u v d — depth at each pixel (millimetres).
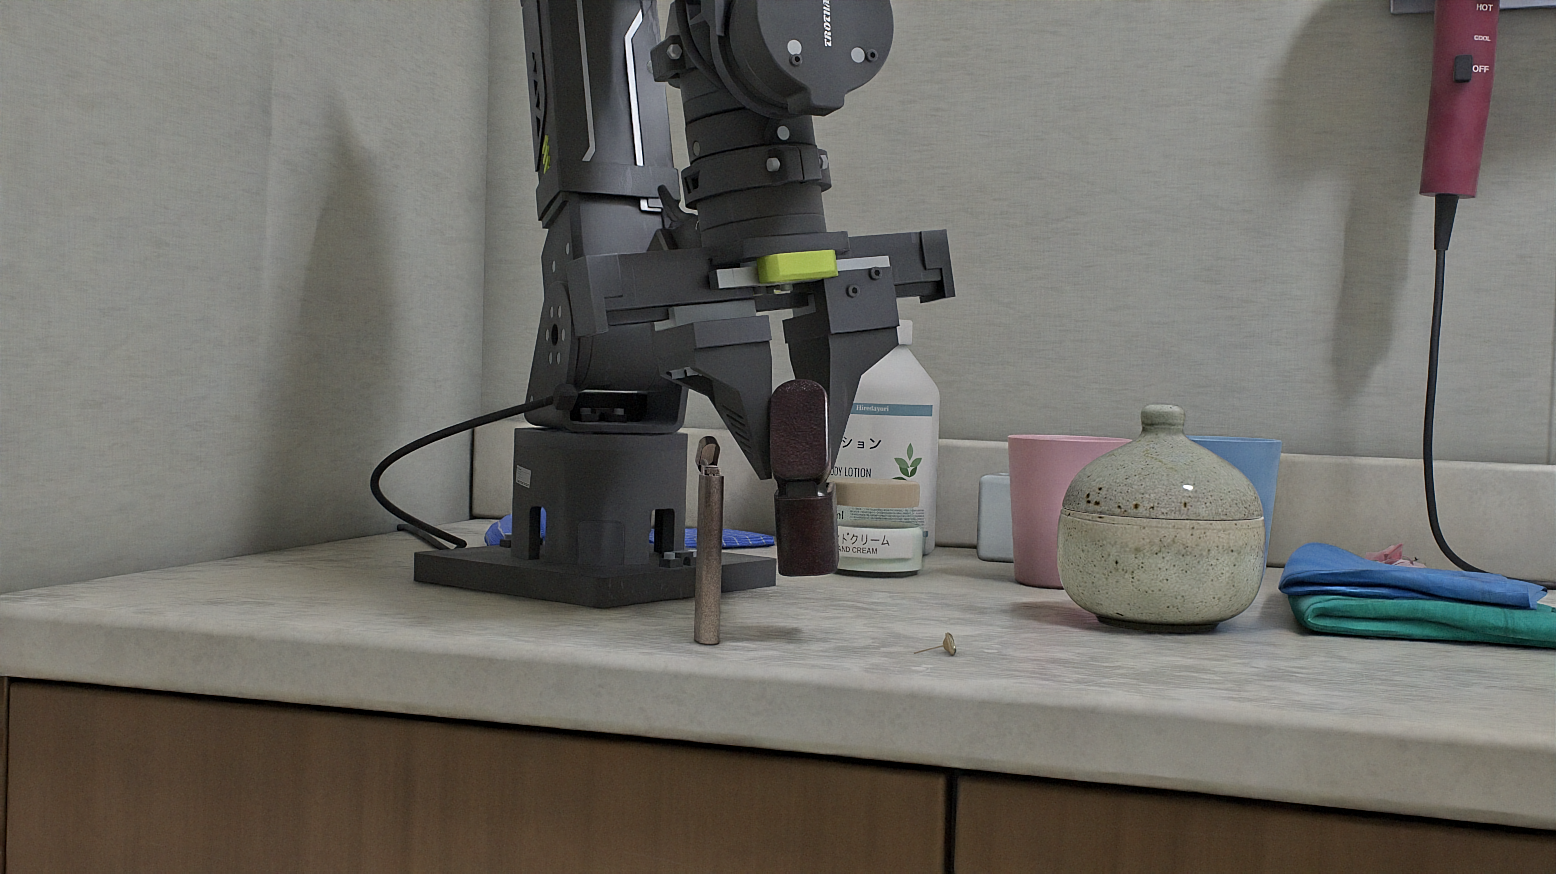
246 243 1027
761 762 711
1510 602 814
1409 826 638
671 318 737
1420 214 1118
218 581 905
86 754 809
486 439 1300
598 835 733
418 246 1220
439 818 755
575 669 721
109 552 923
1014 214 1195
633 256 727
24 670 804
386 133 1173
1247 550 815
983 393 1205
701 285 742
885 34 702
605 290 717
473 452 1312
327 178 1106
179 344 971
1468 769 619
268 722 780
